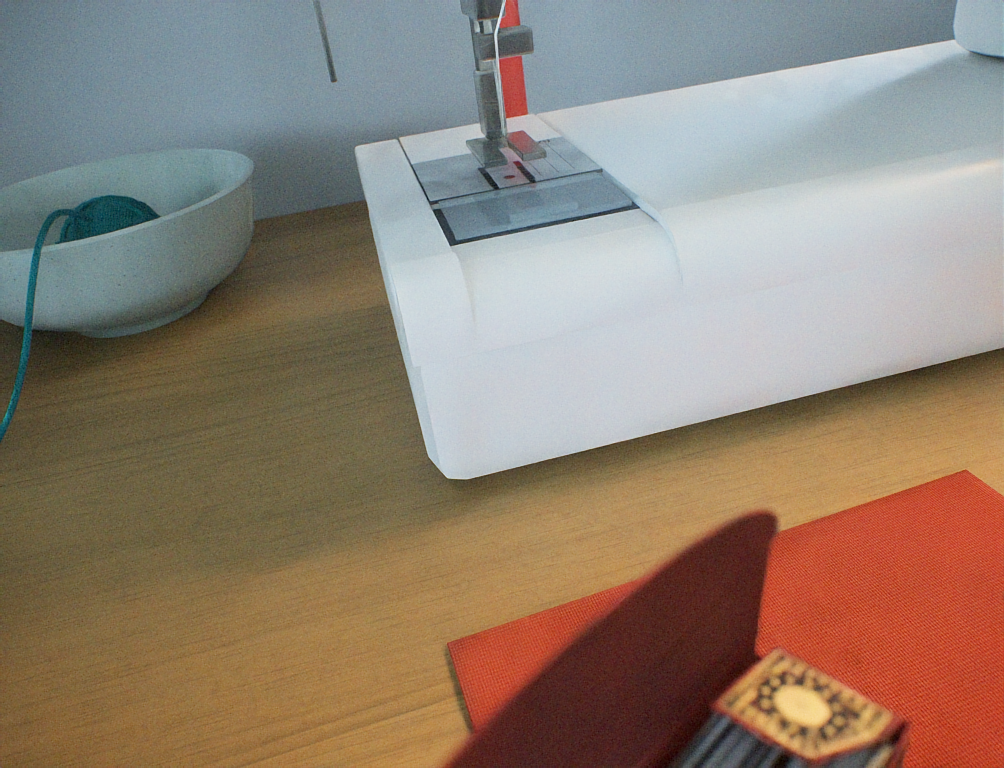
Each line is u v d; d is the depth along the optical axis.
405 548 0.236
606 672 0.064
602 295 0.226
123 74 0.501
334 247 0.459
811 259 0.237
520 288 0.223
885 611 0.195
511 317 0.223
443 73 0.548
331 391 0.319
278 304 0.399
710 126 0.308
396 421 0.295
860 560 0.210
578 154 0.296
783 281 0.238
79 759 0.187
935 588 0.199
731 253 0.231
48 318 0.347
